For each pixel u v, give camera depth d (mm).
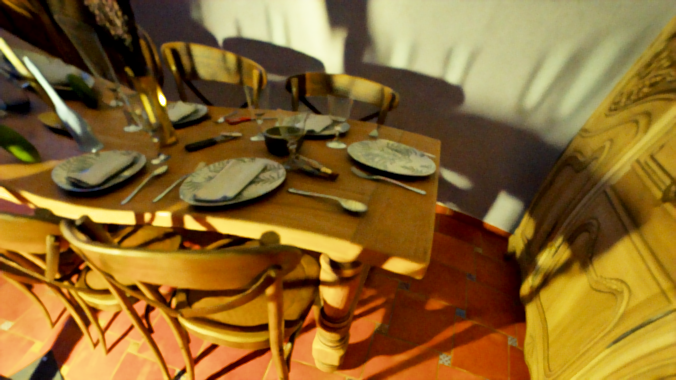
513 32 1106
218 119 988
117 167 729
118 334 1368
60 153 797
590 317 809
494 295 1642
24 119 866
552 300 1101
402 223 643
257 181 689
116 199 679
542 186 1273
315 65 1326
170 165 769
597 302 781
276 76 1411
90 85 1042
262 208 640
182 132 917
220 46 1380
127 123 951
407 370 1371
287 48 1305
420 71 1234
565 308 984
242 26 1302
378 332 1454
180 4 1337
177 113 957
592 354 764
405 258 589
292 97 1098
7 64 996
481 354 1442
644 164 756
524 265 1439
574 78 1154
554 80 1163
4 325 1356
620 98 975
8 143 707
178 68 1161
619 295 694
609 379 666
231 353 1355
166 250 399
